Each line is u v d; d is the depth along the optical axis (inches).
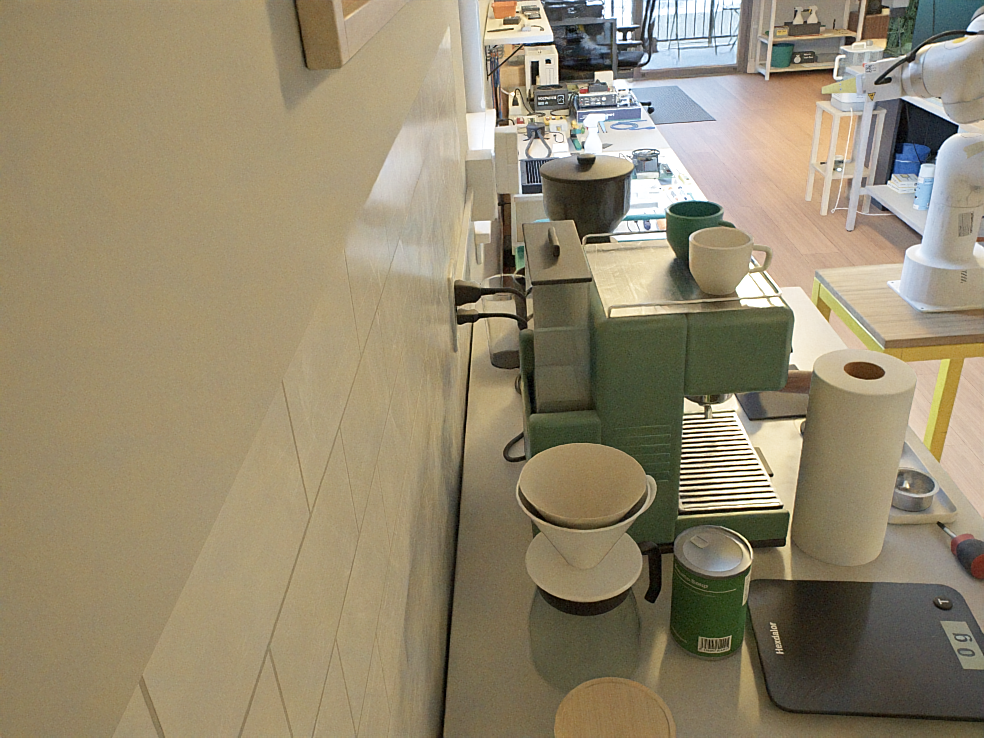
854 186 167.06
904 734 29.80
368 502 19.99
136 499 8.32
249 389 11.83
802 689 30.83
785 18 318.04
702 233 34.41
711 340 32.84
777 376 33.70
